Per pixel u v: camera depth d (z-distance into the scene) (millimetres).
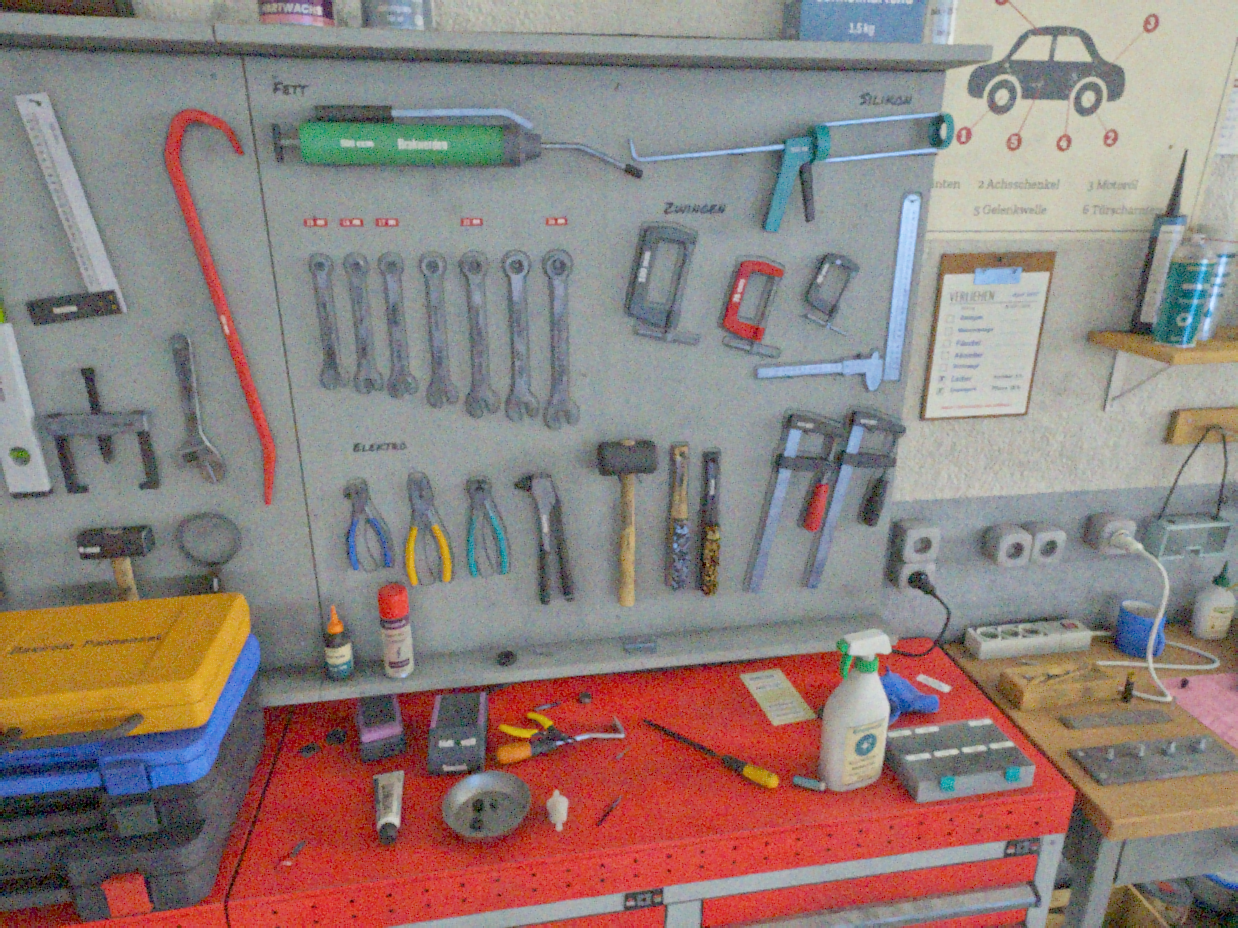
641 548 1487
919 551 1585
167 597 1367
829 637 1542
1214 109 1423
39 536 1299
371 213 1222
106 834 1068
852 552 1567
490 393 1344
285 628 1421
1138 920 1855
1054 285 1484
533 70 1195
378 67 1161
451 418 1347
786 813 1229
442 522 1405
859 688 1228
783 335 1396
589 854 1161
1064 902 1867
